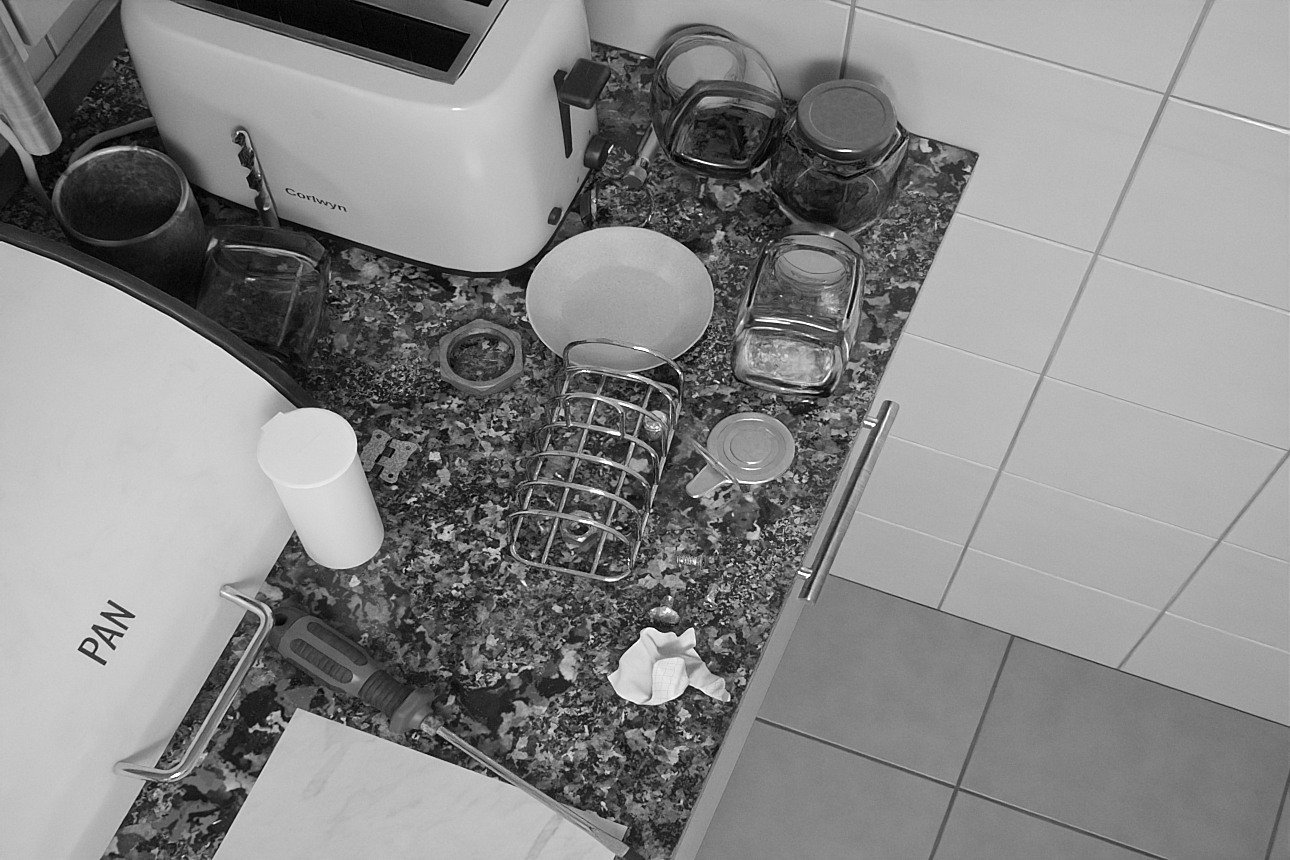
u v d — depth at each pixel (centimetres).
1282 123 113.4
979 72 119.4
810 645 203.3
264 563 108.6
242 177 118.0
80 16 126.3
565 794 104.5
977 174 129.5
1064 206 129.2
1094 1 109.7
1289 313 131.2
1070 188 127.1
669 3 124.5
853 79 124.8
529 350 118.5
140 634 99.7
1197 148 118.4
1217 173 120.0
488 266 118.8
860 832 193.3
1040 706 200.3
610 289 120.3
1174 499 162.3
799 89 128.0
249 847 102.7
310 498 100.6
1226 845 193.2
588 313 119.4
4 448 96.1
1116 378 147.5
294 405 107.9
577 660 108.3
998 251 137.2
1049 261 136.0
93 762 98.1
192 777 104.6
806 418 116.4
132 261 112.4
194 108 112.4
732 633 109.3
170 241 112.5
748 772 196.3
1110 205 127.2
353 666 105.0
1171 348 140.6
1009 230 134.3
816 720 199.2
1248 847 193.2
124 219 119.9
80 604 96.8
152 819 103.4
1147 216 126.8
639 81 129.1
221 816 103.6
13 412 96.9
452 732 104.4
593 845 103.0
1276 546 163.4
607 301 119.9
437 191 111.2
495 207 112.6
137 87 128.2
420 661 108.2
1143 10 108.9
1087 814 194.6
